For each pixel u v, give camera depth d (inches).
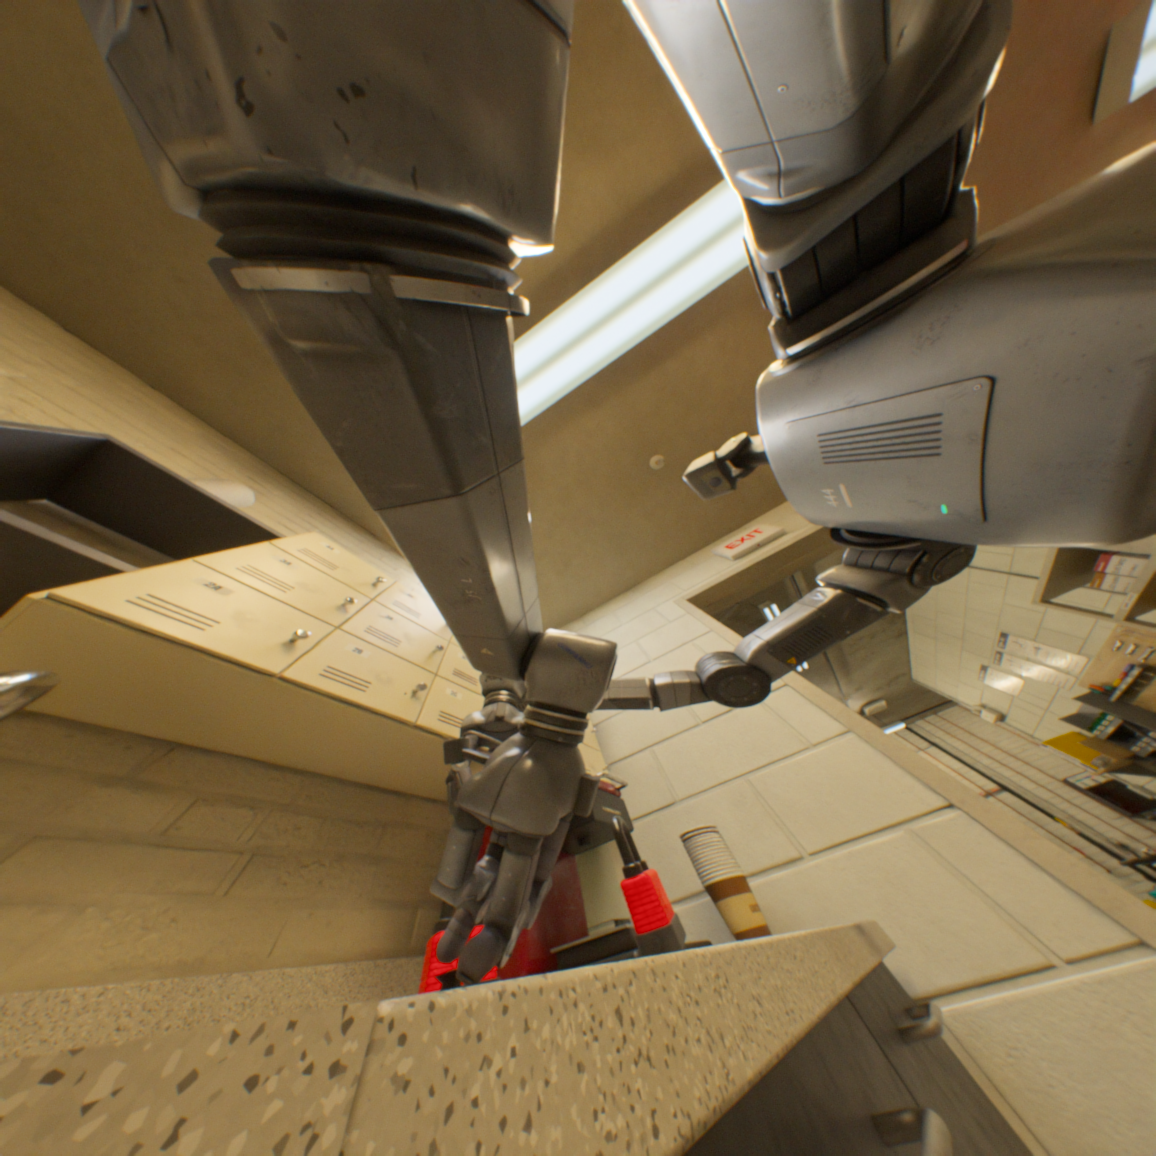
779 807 27.72
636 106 35.23
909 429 9.85
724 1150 4.20
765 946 6.66
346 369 3.27
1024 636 89.57
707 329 48.53
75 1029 10.81
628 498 62.61
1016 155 43.06
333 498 53.29
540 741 9.31
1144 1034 14.24
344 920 18.14
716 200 38.55
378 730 20.89
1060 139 42.89
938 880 20.36
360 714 19.67
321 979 15.50
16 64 28.10
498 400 4.56
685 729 38.65
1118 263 5.69
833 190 6.70
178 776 17.41
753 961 5.89
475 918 8.89
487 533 5.50
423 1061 2.07
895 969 18.71
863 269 9.06
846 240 8.22
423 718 22.27
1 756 14.02
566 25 2.38
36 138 30.26
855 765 27.21
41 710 15.48
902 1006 14.63
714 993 4.52
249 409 44.65
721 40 4.31
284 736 19.64
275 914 16.45
